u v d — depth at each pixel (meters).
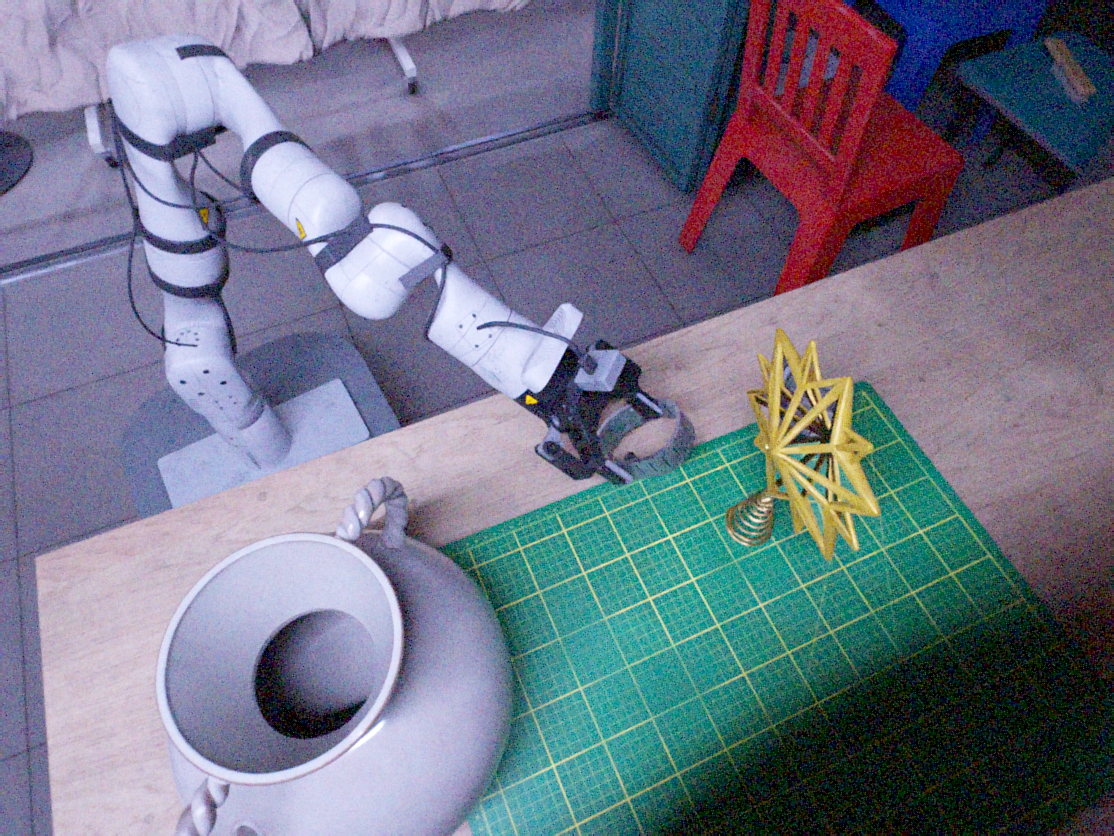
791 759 0.638
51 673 0.669
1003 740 0.649
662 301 1.864
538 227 1.994
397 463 0.787
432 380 1.726
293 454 1.273
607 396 0.722
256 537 0.741
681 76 1.843
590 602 0.708
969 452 0.805
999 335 0.892
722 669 0.677
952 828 0.612
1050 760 0.641
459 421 0.816
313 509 0.758
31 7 1.558
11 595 1.443
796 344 0.880
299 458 1.269
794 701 0.664
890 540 0.747
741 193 2.077
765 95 1.476
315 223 0.634
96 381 1.710
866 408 0.830
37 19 1.581
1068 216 1.002
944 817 0.617
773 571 0.728
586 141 2.185
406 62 2.180
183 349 0.985
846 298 0.919
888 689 0.670
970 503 0.773
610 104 2.272
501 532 0.745
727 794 0.623
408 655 0.498
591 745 0.642
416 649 0.502
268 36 1.810
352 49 2.409
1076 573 0.734
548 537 0.743
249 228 1.976
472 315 0.640
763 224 2.013
